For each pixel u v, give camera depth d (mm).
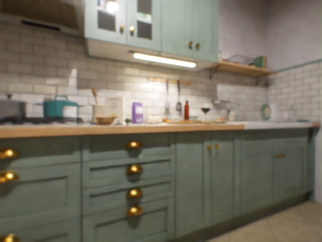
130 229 907
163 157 981
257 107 2188
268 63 2245
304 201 1758
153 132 953
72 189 780
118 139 869
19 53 1137
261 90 2226
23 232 703
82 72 1301
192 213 1082
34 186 724
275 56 2157
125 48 1185
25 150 710
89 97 1325
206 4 1429
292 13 1970
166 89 1616
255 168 1343
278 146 1461
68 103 1043
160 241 977
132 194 881
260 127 1288
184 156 1044
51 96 1215
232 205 1236
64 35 1247
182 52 1320
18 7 965
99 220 832
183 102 1700
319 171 1733
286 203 1627
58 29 1189
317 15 1748
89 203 811
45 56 1199
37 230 723
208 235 1212
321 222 1402
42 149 736
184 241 1124
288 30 2011
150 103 1545
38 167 724
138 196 891
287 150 1532
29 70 1158
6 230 679
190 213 1075
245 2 2093
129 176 895
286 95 2031
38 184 730
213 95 1867
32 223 716
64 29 1193
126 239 898
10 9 983
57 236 762
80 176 794
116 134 865
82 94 1301
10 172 682
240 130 1256
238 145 1248
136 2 1162
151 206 951
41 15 1040
